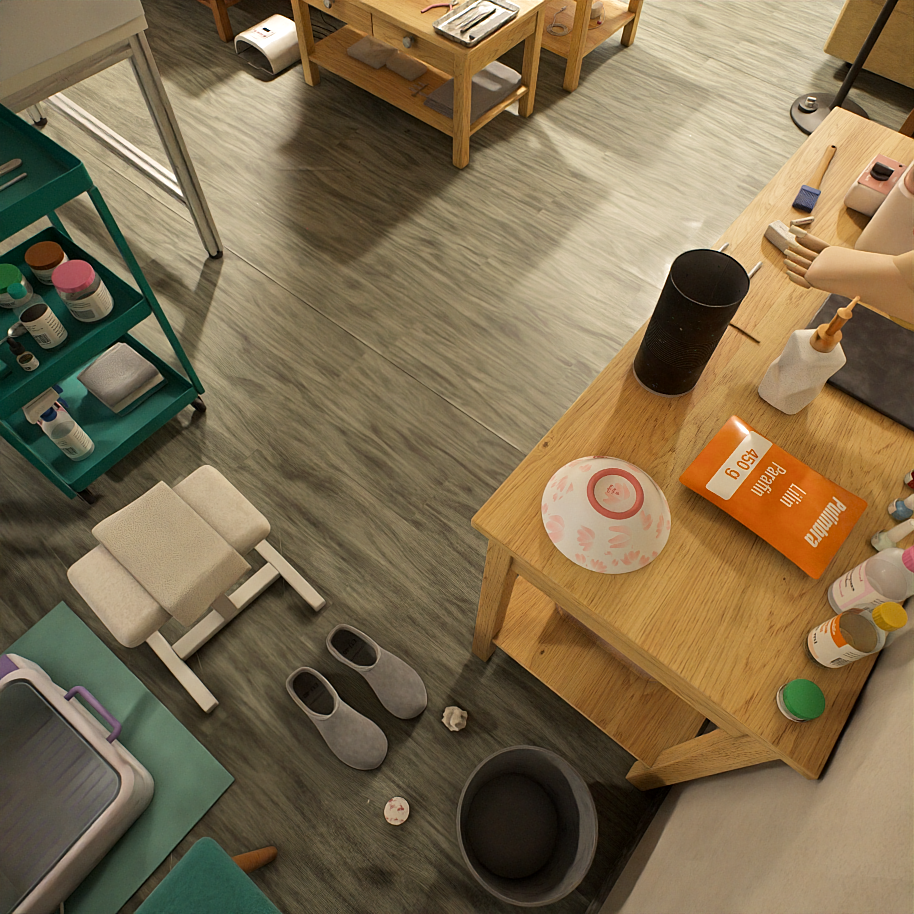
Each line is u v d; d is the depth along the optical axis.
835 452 0.973
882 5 2.467
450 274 2.144
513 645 1.371
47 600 1.596
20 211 1.160
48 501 1.722
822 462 0.964
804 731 0.784
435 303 2.082
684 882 0.943
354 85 2.625
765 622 0.847
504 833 1.377
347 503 1.739
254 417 1.862
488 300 2.093
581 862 1.150
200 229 2.048
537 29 2.273
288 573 1.612
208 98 2.563
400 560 1.666
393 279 2.127
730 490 0.900
